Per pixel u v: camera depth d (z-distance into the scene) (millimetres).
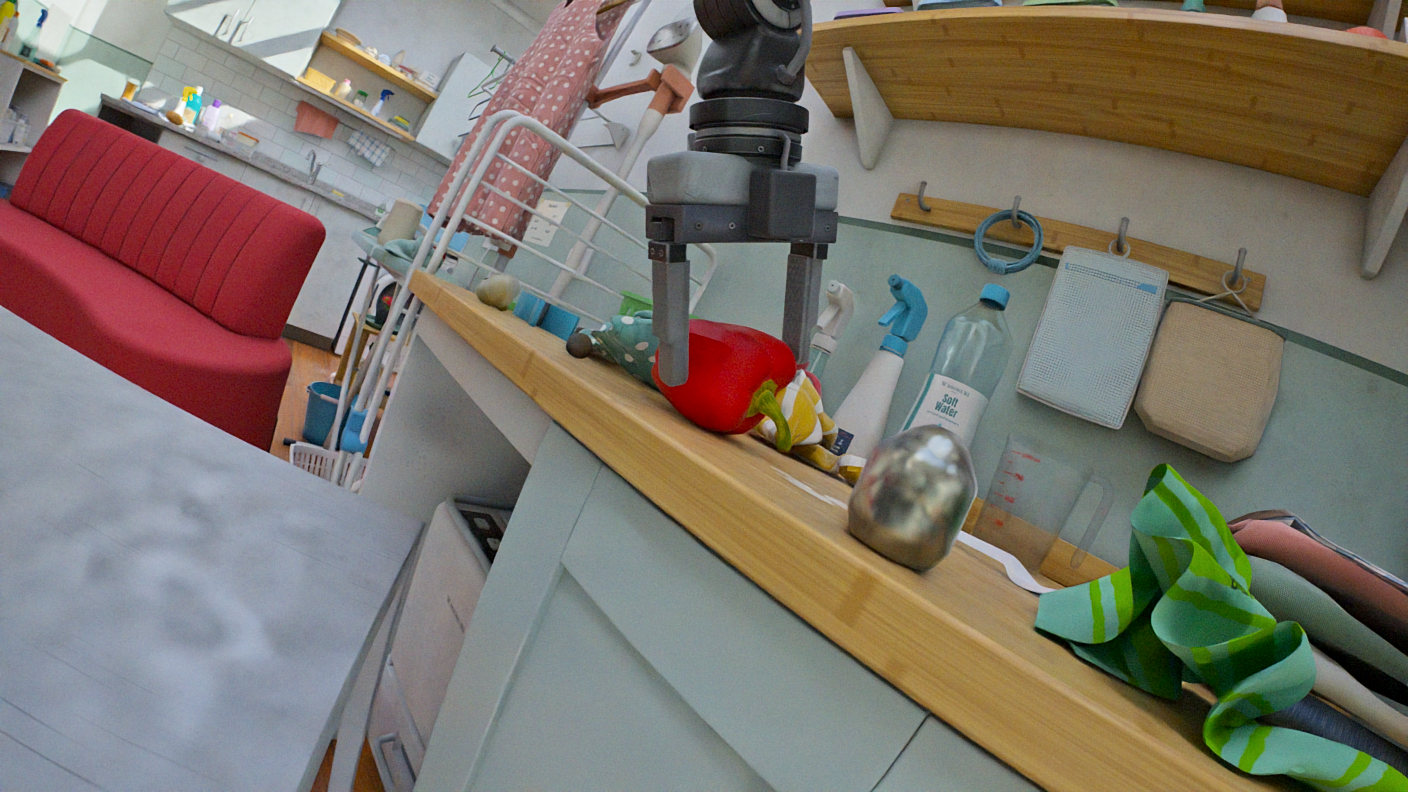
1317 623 135
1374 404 275
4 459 150
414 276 569
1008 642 126
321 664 202
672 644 201
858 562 153
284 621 211
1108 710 96
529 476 299
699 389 305
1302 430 328
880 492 176
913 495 168
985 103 609
